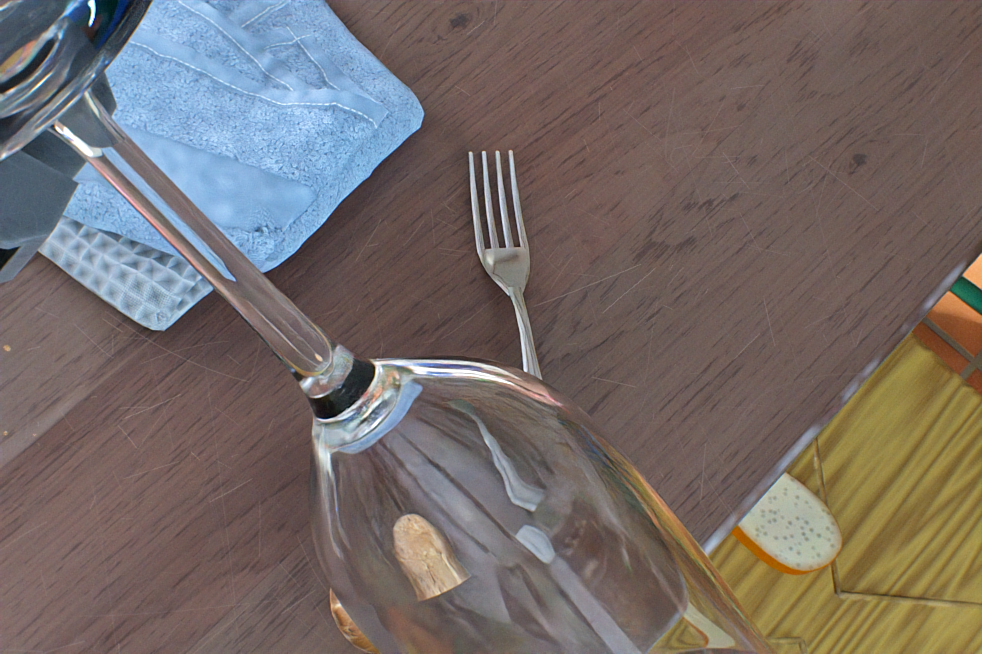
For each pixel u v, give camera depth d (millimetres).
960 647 1187
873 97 980
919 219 952
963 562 1213
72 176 332
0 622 775
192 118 835
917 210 954
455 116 925
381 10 944
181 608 792
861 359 909
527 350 862
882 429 1244
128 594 791
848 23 998
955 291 1680
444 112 925
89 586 789
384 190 899
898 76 989
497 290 888
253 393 841
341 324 864
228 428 831
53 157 328
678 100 955
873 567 1199
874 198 952
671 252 915
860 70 986
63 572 789
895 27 1003
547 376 873
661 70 961
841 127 968
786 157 953
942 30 1009
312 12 916
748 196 938
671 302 903
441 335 872
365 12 942
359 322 866
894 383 1262
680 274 911
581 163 928
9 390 820
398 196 899
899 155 967
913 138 973
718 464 870
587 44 960
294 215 828
